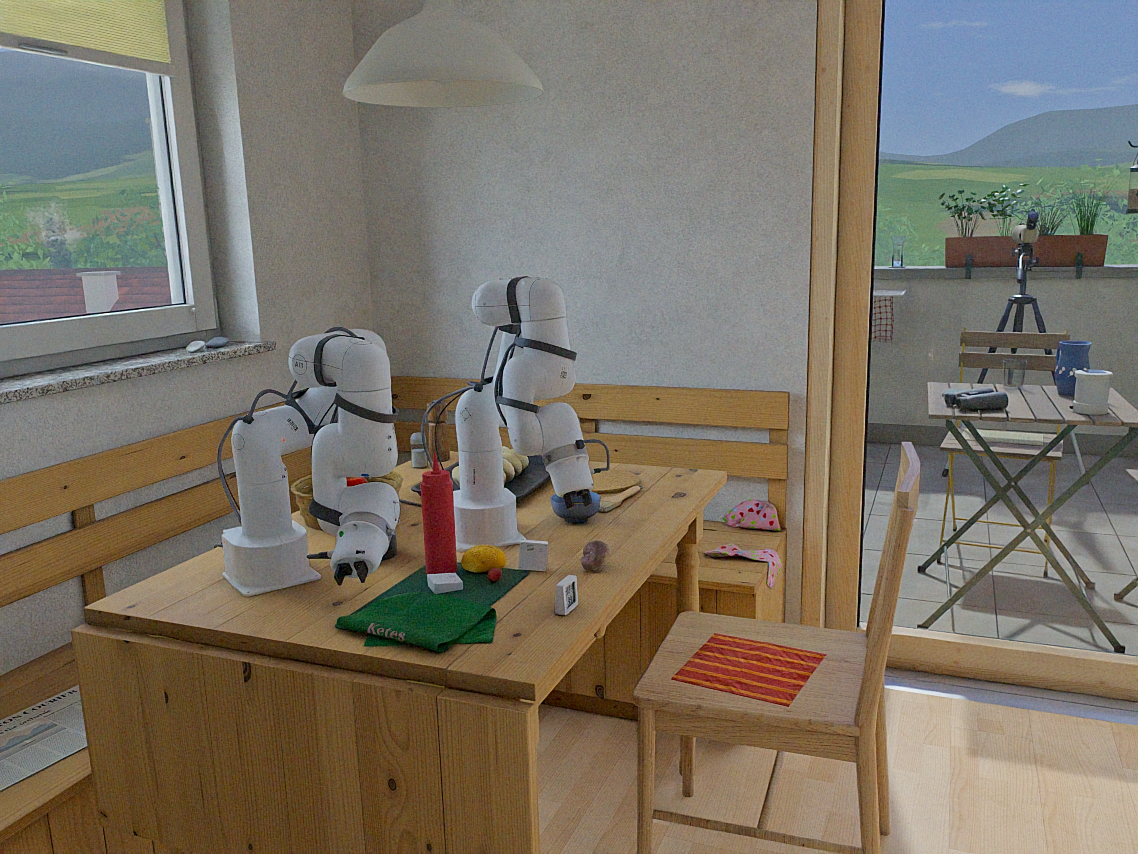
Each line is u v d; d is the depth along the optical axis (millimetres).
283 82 2642
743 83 2528
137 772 1484
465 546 1714
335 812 1344
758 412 2659
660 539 1741
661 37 2582
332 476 1412
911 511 1545
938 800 2186
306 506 1832
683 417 2744
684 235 2670
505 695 1228
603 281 2788
